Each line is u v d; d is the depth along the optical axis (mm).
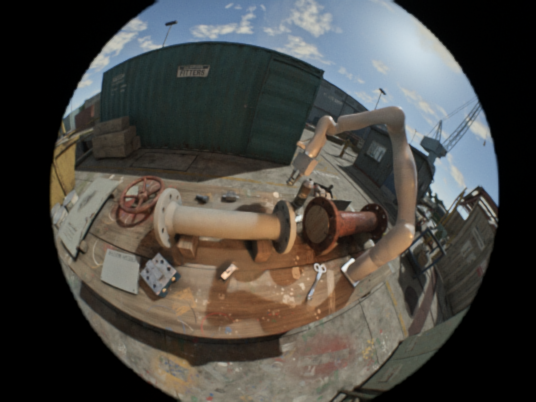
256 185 2120
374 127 4624
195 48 1078
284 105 2243
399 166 290
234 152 2770
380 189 4702
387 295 974
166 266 254
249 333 224
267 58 1590
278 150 2868
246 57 1498
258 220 384
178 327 163
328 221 416
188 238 327
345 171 4603
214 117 2172
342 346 521
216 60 1406
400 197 309
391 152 4103
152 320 133
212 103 1999
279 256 464
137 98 1230
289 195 804
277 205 483
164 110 1741
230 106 2106
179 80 1454
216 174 2042
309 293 361
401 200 308
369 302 918
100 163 1051
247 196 684
